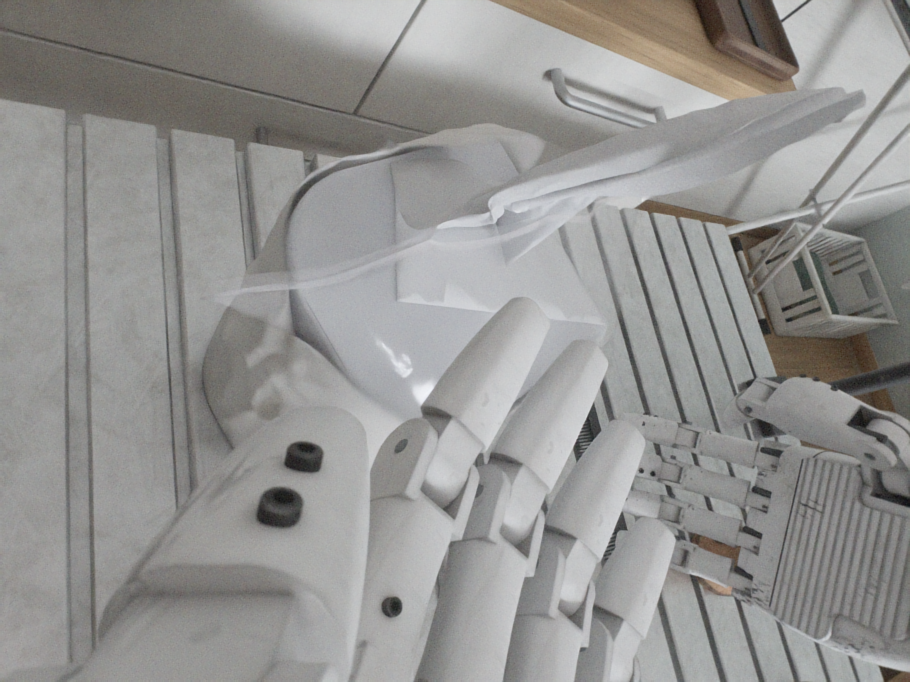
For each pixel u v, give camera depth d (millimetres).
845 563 230
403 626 81
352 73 553
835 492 242
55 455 278
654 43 561
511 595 100
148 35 477
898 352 2270
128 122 351
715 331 614
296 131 617
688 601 462
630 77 624
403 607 82
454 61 560
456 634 92
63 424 284
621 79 625
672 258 612
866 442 217
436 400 102
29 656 250
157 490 295
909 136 1147
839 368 2266
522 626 108
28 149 317
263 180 387
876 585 217
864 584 221
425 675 89
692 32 616
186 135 368
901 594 209
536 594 111
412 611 83
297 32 499
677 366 555
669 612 447
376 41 522
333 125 618
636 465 130
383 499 92
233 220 366
